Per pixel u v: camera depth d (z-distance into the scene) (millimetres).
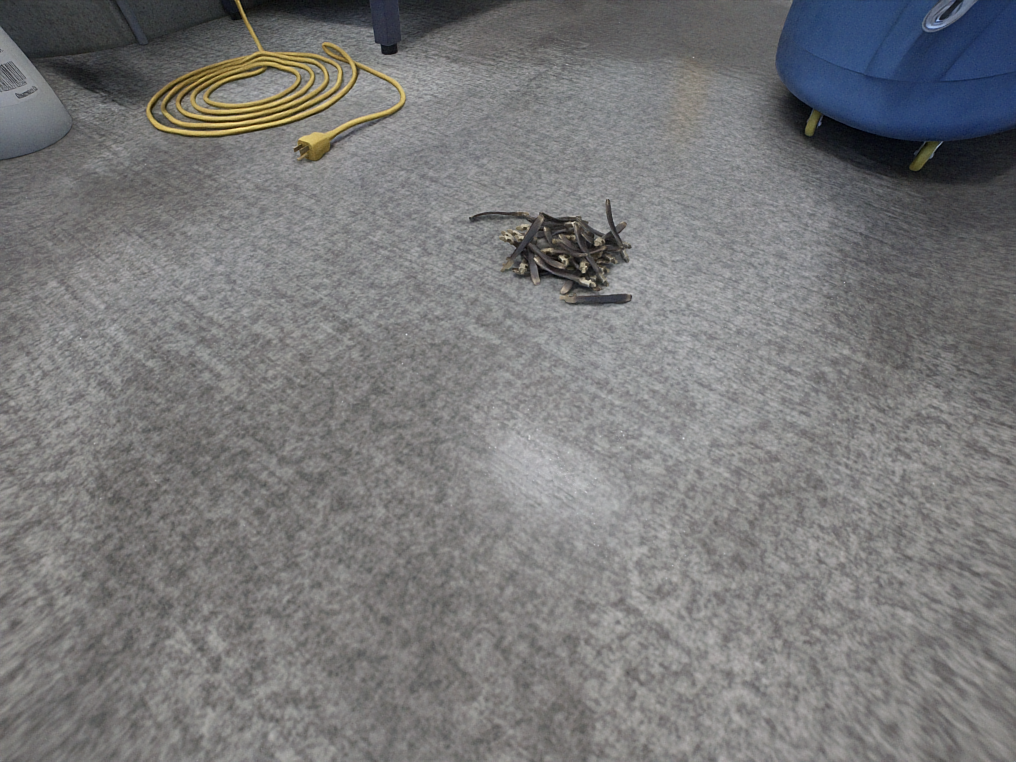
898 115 660
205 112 886
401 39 1054
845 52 663
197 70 1018
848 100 686
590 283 564
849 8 646
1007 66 612
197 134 827
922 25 573
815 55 700
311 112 867
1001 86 625
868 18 633
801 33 718
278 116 860
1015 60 609
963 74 618
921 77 626
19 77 791
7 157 791
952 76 621
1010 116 650
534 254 597
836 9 660
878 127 684
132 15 1122
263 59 1025
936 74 621
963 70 616
